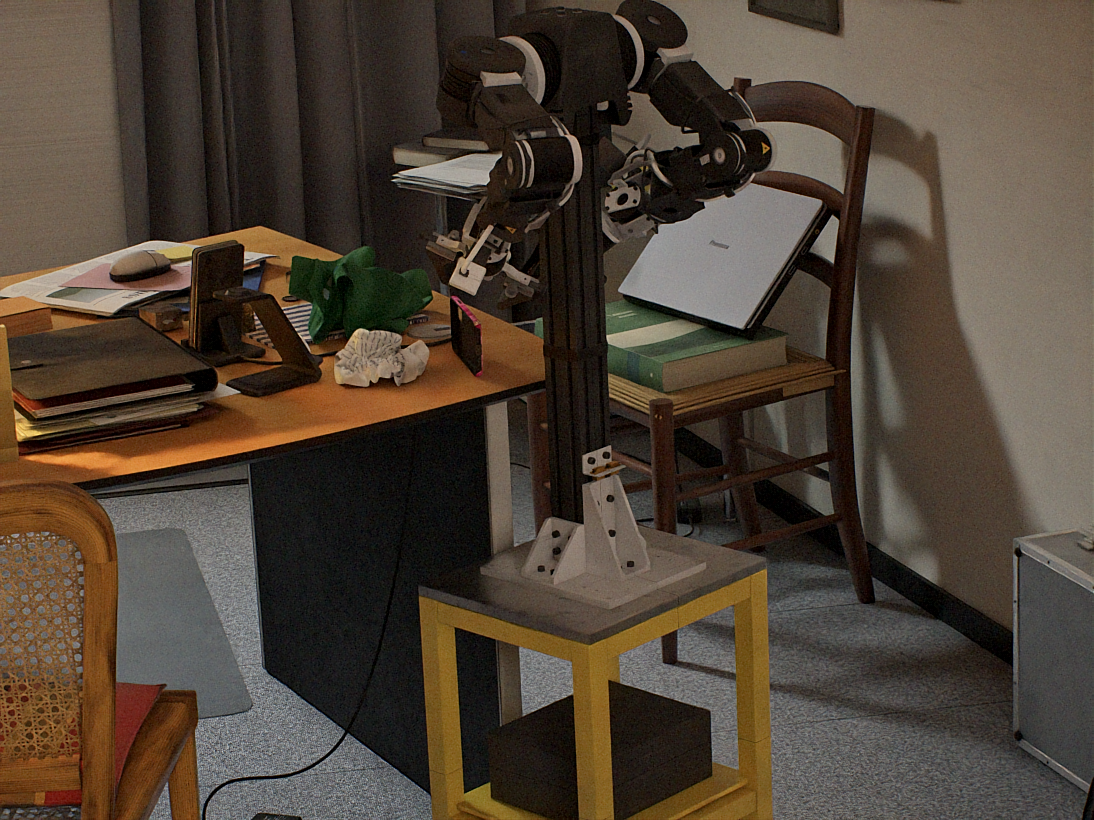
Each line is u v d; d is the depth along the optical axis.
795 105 5.177
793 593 5.300
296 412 3.917
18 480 3.167
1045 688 4.484
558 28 3.798
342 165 6.479
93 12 6.520
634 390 4.966
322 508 4.698
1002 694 4.805
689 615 3.982
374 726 4.669
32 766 3.304
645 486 5.377
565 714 4.156
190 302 4.168
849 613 5.191
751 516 5.488
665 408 4.865
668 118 3.924
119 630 5.277
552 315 3.968
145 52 6.457
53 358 3.971
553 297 3.946
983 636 4.994
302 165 6.540
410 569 4.436
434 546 4.345
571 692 4.899
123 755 3.527
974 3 4.733
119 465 3.727
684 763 4.122
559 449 4.008
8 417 3.747
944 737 4.648
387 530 4.486
